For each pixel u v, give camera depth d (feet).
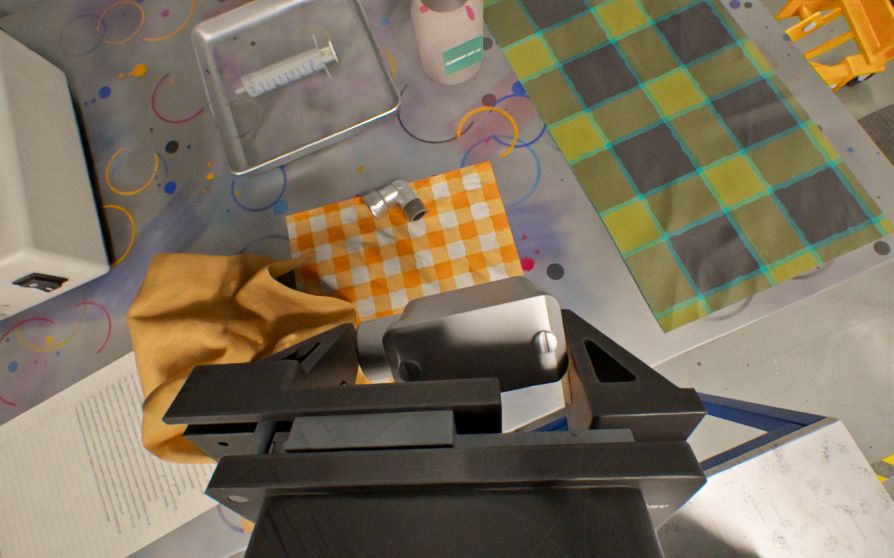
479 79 1.231
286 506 0.250
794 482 1.387
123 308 1.186
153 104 1.333
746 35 1.168
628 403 0.348
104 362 1.156
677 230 1.067
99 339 1.173
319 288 1.134
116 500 1.066
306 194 1.206
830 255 1.015
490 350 0.403
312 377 0.356
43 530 1.068
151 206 1.251
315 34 1.317
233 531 1.022
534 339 0.392
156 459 1.078
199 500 1.044
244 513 0.291
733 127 1.113
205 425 0.328
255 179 1.235
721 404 2.001
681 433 0.363
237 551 1.011
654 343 1.016
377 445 0.270
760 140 1.097
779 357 3.600
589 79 1.189
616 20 1.221
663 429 0.358
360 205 1.176
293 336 1.003
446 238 1.128
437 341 0.401
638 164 1.117
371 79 1.258
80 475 1.090
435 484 0.240
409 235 1.141
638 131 1.138
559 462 0.240
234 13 1.313
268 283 0.960
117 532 1.048
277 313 1.108
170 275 0.962
